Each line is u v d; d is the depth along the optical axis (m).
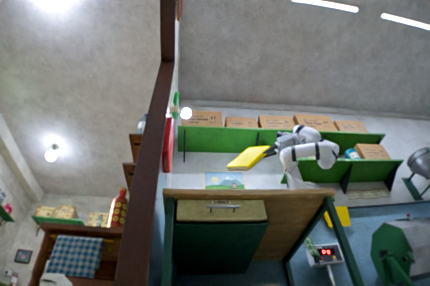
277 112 3.020
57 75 3.102
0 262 3.439
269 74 2.875
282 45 2.647
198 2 2.309
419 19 2.443
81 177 4.461
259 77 2.895
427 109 3.334
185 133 2.248
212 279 1.579
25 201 4.351
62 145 3.919
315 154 1.329
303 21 2.476
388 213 2.064
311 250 1.629
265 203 1.215
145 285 0.812
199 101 3.035
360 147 2.261
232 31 2.522
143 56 3.048
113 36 2.844
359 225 1.961
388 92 3.108
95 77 3.179
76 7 2.567
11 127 3.594
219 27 2.487
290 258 1.629
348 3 2.349
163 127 1.425
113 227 1.165
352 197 2.170
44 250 1.050
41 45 2.805
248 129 2.268
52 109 3.446
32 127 3.630
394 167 2.200
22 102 3.316
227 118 2.385
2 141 3.491
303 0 2.300
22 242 3.922
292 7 2.377
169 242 0.977
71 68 3.059
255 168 2.337
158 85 1.741
